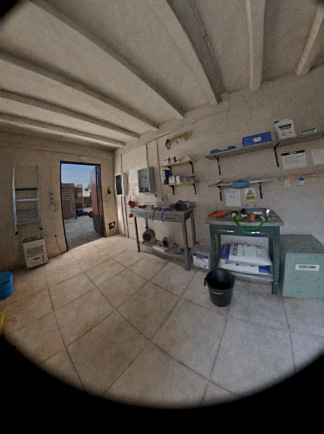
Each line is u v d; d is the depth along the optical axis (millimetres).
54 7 377
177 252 1668
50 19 397
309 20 467
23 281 1016
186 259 1461
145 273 1445
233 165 1476
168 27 617
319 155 927
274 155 1200
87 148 2680
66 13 436
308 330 423
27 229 1517
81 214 5770
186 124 1841
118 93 1303
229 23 631
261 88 1238
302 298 672
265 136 1081
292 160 1088
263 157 1270
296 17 481
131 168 2724
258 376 294
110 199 3052
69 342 509
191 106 1740
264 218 981
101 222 2852
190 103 1665
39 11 332
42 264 1471
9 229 1295
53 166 2029
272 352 392
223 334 600
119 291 1121
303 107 991
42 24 403
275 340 455
